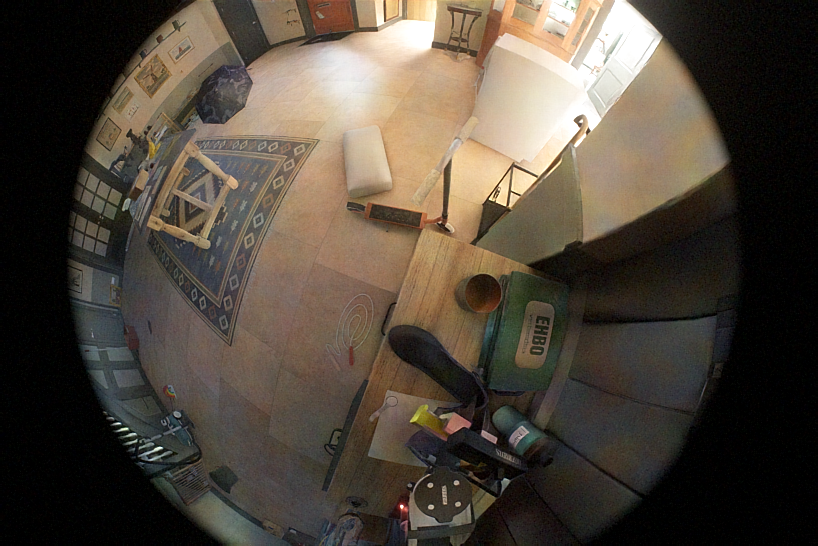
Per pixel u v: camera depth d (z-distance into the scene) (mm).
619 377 168
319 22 2069
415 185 1394
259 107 1724
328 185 1400
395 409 380
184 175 1534
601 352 236
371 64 1849
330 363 1127
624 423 105
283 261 1272
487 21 1183
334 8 1737
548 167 627
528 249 518
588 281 342
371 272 1257
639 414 88
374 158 1290
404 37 2143
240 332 1149
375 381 397
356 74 1785
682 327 76
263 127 1608
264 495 705
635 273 208
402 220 1246
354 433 363
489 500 241
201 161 930
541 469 194
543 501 120
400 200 1367
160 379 910
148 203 561
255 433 946
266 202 1374
